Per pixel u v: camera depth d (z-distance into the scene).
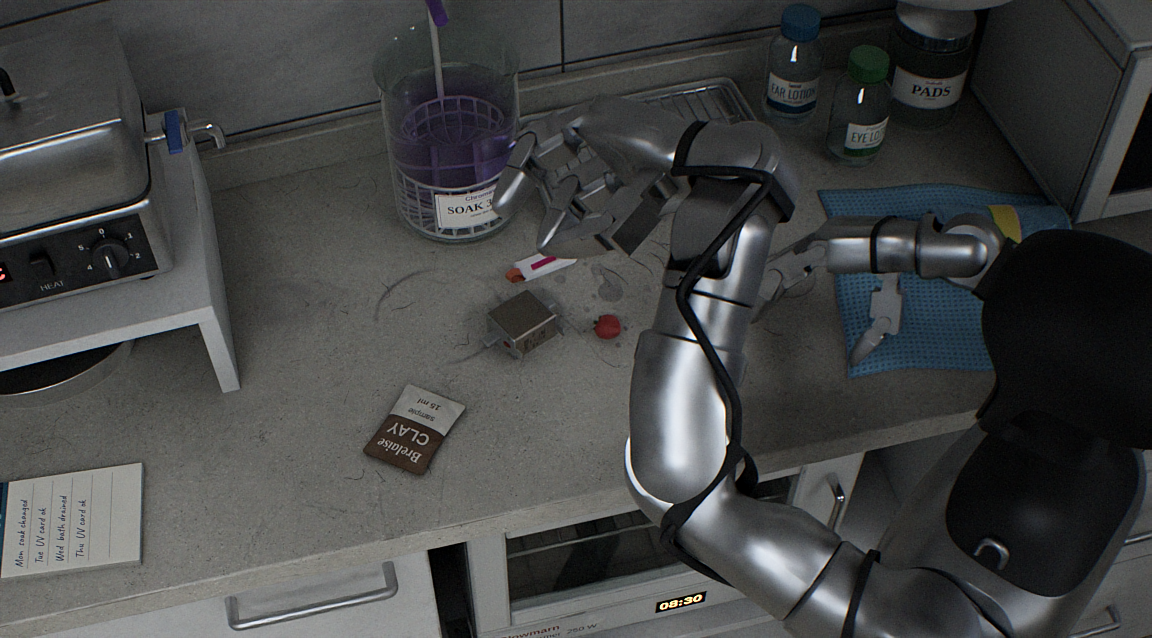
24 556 1.152
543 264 1.243
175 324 1.130
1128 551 1.489
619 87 1.340
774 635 1.838
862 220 1.031
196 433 1.208
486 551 1.291
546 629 1.461
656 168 0.815
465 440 1.160
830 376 1.142
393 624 1.300
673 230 0.776
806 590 0.764
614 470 1.122
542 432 1.153
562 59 1.321
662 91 1.340
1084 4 1.046
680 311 0.763
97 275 1.117
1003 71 1.222
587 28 1.291
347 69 1.290
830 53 1.336
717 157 0.766
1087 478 0.720
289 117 1.331
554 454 1.139
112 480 1.182
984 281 0.971
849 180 1.264
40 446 1.227
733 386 0.760
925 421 1.105
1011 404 0.677
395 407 1.181
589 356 1.190
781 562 0.760
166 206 1.152
